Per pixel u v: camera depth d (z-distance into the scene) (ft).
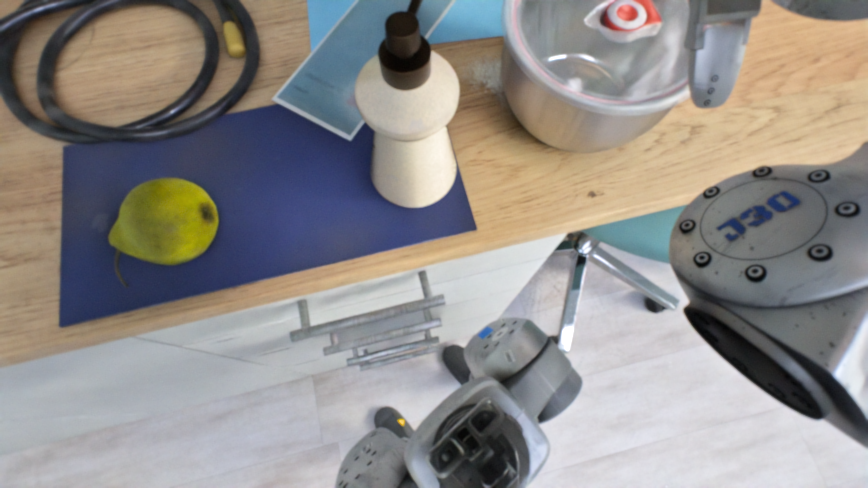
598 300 4.229
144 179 1.343
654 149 1.398
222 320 1.554
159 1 1.552
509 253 1.664
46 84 1.417
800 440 3.840
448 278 1.790
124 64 1.498
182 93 1.462
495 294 2.361
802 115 1.440
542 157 1.388
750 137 1.413
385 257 1.280
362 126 1.406
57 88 1.466
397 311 1.540
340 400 3.932
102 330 1.211
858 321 0.473
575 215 1.325
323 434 3.842
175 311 1.228
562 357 1.844
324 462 3.771
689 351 4.078
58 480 3.727
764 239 0.546
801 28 1.555
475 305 2.523
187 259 1.175
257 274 1.248
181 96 1.407
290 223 1.298
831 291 0.488
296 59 1.508
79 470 3.751
